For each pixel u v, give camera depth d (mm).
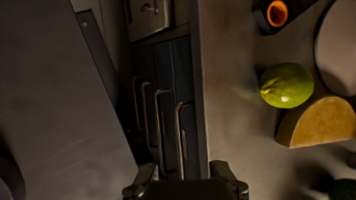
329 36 318
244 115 306
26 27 320
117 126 387
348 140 384
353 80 346
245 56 290
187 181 59
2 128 333
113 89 1108
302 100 265
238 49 285
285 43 307
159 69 556
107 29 1064
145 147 1206
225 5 269
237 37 282
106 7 1046
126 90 1142
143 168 150
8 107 330
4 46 316
